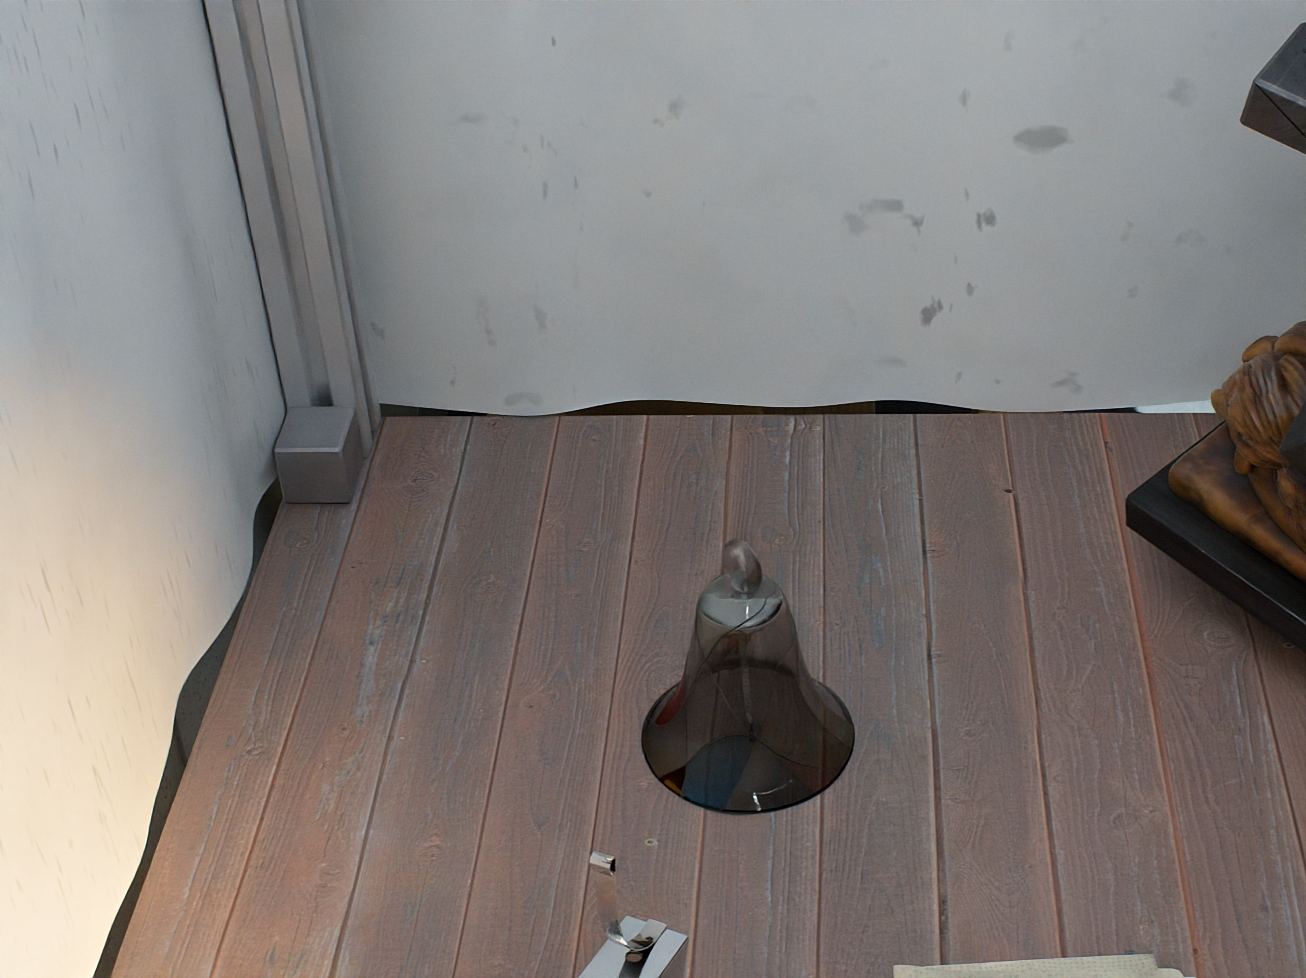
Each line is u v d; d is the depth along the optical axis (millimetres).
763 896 830
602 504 1048
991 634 950
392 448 1099
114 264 845
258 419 1055
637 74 1001
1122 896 819
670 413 1884
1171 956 794
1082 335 1061
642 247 1062
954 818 859
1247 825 846
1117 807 858
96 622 826
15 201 755
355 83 1013
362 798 889
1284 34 962
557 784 889
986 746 892
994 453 1063
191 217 955
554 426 1107
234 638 980
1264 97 740
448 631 975
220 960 821
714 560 1006
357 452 1075
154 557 913
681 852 852
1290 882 820
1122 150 997
